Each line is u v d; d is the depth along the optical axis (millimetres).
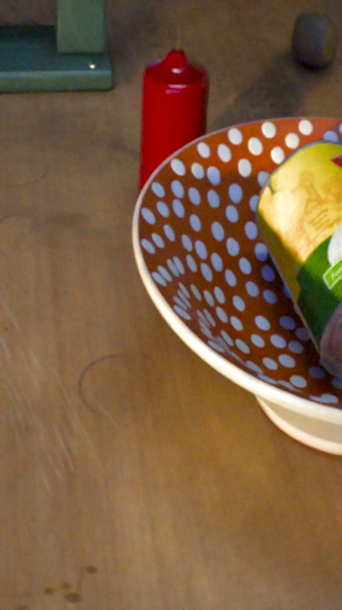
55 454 525
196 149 602
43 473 513
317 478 524
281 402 428
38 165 768
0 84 858
